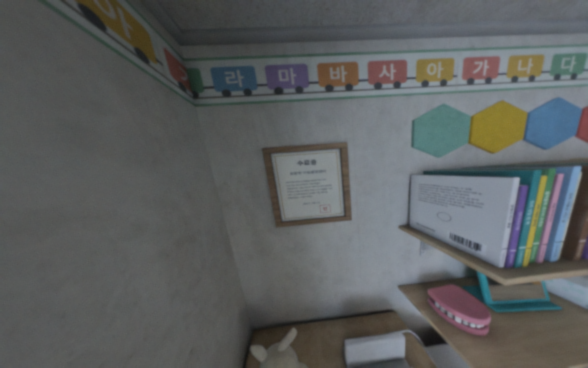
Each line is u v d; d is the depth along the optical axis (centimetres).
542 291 42.1
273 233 45.2
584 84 42.4
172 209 25.7
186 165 30.7
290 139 40.1
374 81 38.5
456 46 38.2
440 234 36.2
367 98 39.3
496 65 39.8
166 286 22.6
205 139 38.6
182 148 30.2
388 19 32.6
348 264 49.3
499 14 33.4
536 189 23.0
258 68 36.2
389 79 38.7
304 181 41.3
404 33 35.5
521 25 35.8
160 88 26.8
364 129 40.9
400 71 38.5
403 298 53.8
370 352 37.5
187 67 35.2
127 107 20.6
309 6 28.8
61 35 15.2
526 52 39.6
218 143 39.0
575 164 26.9
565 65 41.0
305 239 46.4
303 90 37.8
